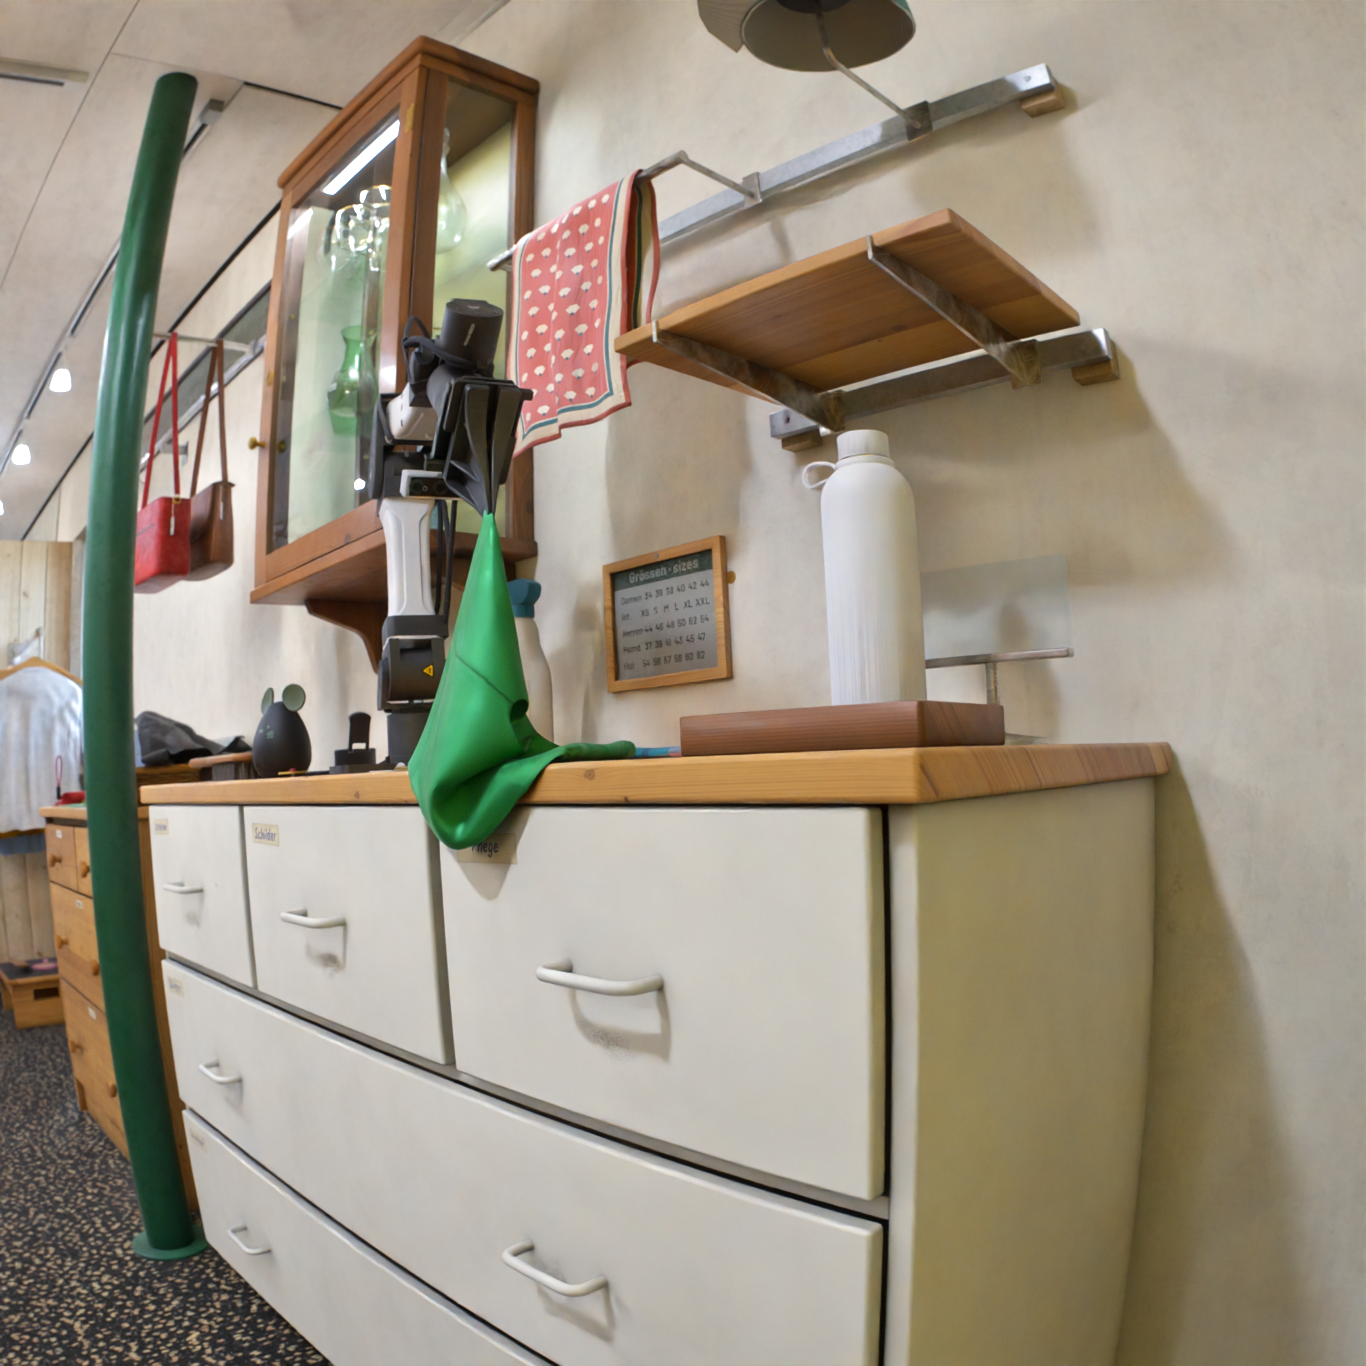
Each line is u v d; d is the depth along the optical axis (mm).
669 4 1241
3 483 4005
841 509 844
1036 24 858
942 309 780
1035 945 678
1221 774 843
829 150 1031
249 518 2313
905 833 564
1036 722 974
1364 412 707
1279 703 798
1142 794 847
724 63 1178
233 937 1254
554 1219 792
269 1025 1187
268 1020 1188
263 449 1656
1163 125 787
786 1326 622
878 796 552
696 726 738
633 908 699
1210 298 794
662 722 1338
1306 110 677
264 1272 1337
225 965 1287
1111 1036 801
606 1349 759
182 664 2708
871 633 839
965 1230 618
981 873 616
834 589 858
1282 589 787
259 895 1174
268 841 1140
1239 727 827
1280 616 791
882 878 573
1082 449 911
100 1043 2066
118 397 1580
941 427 1020
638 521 1348
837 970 582
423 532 1178
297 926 1096
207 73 1584
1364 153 648
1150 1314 891
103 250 2229
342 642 1958
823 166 1043
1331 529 747
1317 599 764
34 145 1638
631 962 704
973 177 951
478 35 1600
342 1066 1044
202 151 1881
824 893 586
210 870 1302
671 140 1260
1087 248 874
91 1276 1506
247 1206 1345
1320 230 701
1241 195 748
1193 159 774
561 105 1426
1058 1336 764
